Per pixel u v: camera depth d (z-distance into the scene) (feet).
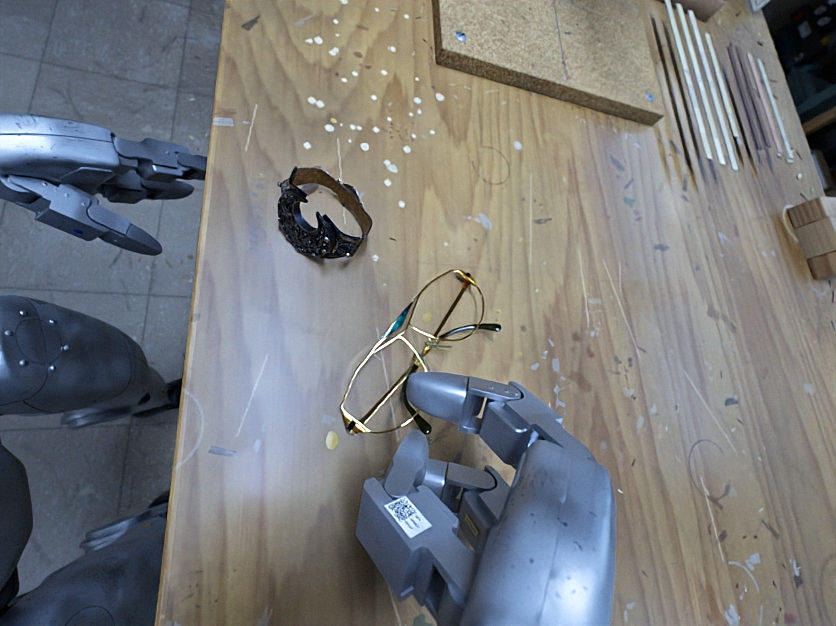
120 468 2.741
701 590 1.039
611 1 1.520
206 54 3.764
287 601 0.719
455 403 0.641
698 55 1.769
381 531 0.487
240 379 0.786
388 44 1.147
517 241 1.126
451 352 0.963
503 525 0.421
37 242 2.910
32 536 2.501
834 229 1.551
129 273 3.067
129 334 2.963
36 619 0.856
